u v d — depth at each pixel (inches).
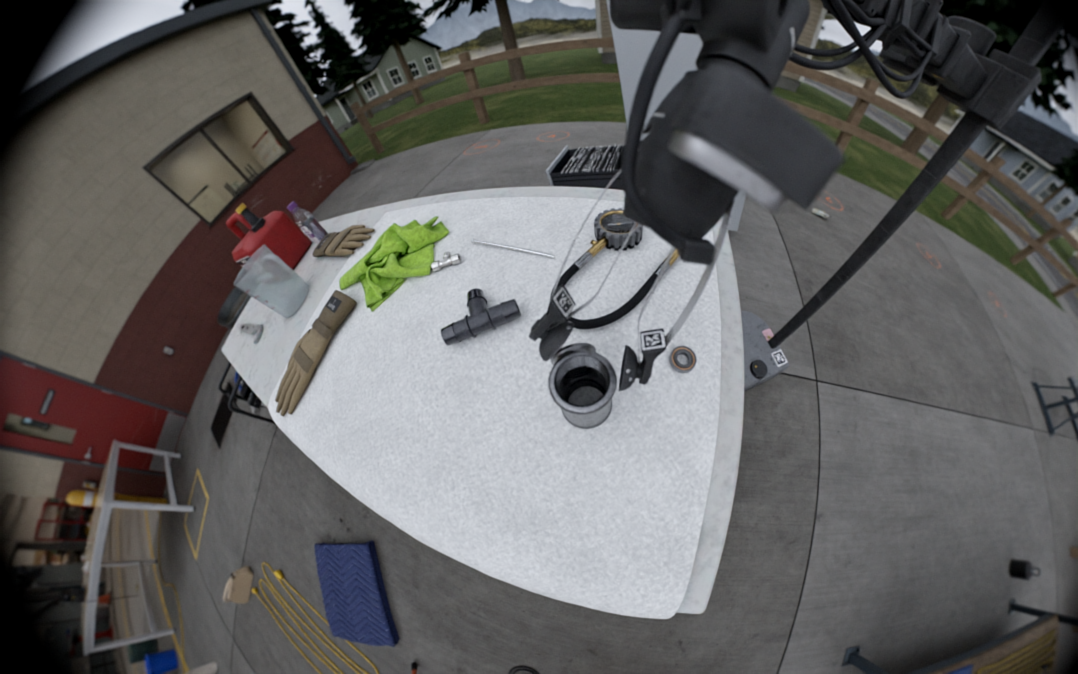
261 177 72.55
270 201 83.23
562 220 15.97
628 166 4.02
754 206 57.39
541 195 17.92
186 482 38.61
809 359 37.32
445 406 11.37
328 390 12.66
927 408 26.25
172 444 45.21
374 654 21.62
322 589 25.47
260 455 41.65
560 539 8.31
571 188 17.93
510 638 24.46
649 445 9.64
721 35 2.26
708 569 7.11
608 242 13.79
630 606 6.84
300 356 13.10
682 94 3.34
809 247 49.12
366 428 11.21
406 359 12.79
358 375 12.81
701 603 6.48
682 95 3.34
